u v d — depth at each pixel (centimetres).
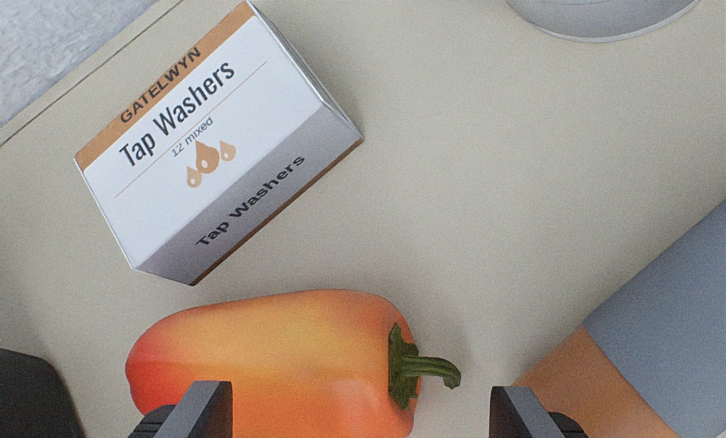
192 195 22.8
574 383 17.2
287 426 19.5
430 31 24.6
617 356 16.9
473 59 23.8
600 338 17.3
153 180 23.5
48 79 30.2
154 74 28.5
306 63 25.7
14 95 30.1
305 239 24.5
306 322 19.5
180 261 24.0
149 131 24.0
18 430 23.1
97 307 27.0
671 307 16.6
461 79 23.8
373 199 23.9
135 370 21.5
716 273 16.4
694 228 17.7
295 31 26.5
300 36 26.4
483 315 21.8
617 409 16.7
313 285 24.0
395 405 19.5
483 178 22.7
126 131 24.4
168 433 12.8
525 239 21.9
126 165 24.0
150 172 23.6
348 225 24.1
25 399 24.2
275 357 19.3
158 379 20.9
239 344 19.9
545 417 13.8
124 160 24.1
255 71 23.0
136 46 29.1
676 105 21.2
